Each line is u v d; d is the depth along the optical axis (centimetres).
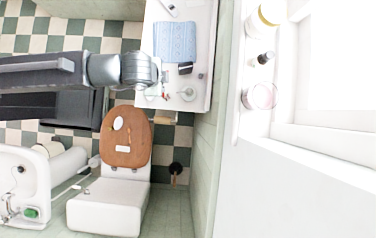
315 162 22.0
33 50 159.9
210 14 90.3
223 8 73.3
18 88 33.9
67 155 141.4
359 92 28.3
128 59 35.5
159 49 87.9
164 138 169.6
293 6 42.0
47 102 125.0
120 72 37.0
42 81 33.9
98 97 142.5
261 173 31.8
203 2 89.8
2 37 157.2
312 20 39.9
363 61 27.6
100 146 122.1
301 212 19.9
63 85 34.4
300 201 20.4
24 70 30.8
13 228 78.8
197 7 89.8
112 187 110.1
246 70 46.7
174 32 88.4
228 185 50.8
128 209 88.2
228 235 45.2
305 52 42.2
